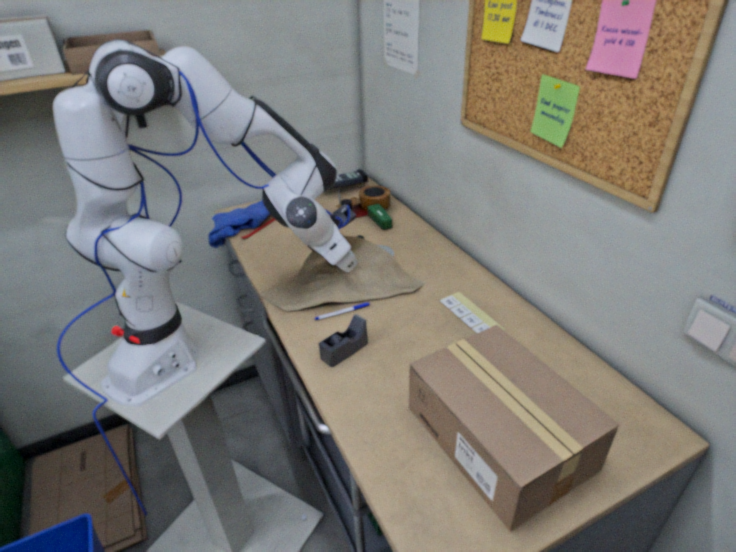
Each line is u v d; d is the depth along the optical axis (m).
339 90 1.823
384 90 1.698
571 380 1.070
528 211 1.217
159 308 1.081
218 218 1.706
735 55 0.722
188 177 1.733
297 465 1.939
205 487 1.422
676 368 0.963
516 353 0.963
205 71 0.908
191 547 1.679
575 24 0.938
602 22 0.887
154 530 1.744
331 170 1.111
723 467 0.931
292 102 1.766
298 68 1.716
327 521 1.750
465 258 1.479
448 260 1.473
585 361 1.115
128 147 0.939
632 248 0.976
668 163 0.846
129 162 0.935
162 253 0.961
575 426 0.819
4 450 1.829
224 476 1.474
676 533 1.081
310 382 1.090
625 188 0.941
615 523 0.905
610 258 1.031
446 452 0.927
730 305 0.832
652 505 0.961
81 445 2.002
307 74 1.740
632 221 0.958
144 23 1.450
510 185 1.250
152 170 1.667
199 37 1.532
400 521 0.827
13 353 1.765
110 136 0.883
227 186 1.813
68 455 1.965
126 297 1.038
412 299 1.323
